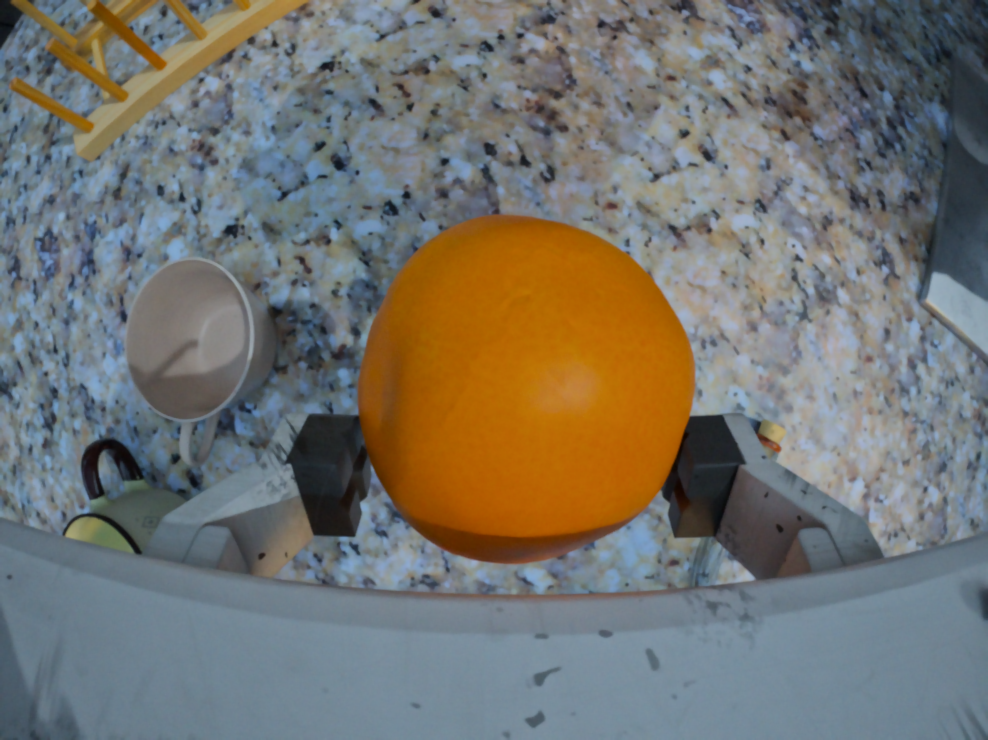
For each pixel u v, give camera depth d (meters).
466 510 0.074
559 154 0.352
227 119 0.359
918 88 0.344
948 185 0.332
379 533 0.350
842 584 0.052
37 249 0.363
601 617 0.053
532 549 0.079
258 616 0.052
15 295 0.363
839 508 0.072
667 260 0.349
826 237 0.346
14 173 0.367
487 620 0.053
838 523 0.069
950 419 0.339
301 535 0.094
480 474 0.071
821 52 0.348
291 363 0.354
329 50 0.358
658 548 0.345
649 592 0.056
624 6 0.353
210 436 0.322
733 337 0.346
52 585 0.050
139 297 0.288
